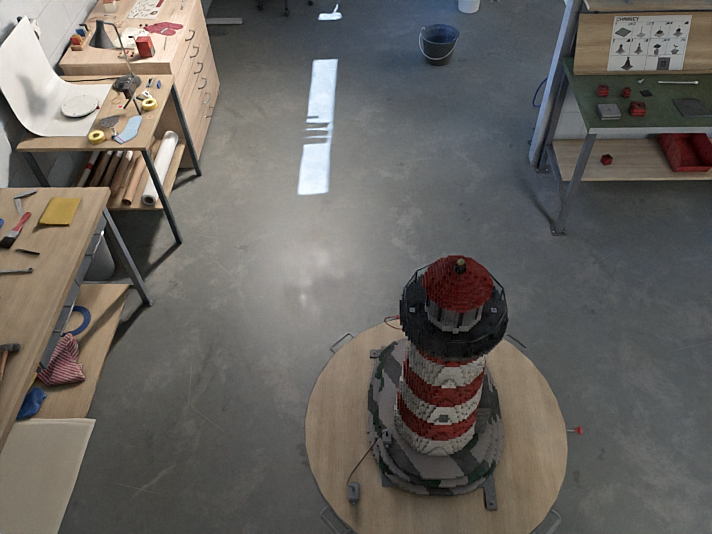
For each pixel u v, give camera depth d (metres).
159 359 3.245
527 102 4.644
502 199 3.956
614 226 3.764
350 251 3.704
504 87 4.785
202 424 2.989
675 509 2.647
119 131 3.274
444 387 1.958
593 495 2.699
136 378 3.173
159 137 4.071
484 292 1.687
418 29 5.420
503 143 4.331
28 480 2.628
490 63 5.017
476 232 3.771
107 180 3.667
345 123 4.551
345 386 2.601
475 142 4.350
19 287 2.474
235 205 4.008
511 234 3.750
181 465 2.856
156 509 2.726
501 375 2.609
